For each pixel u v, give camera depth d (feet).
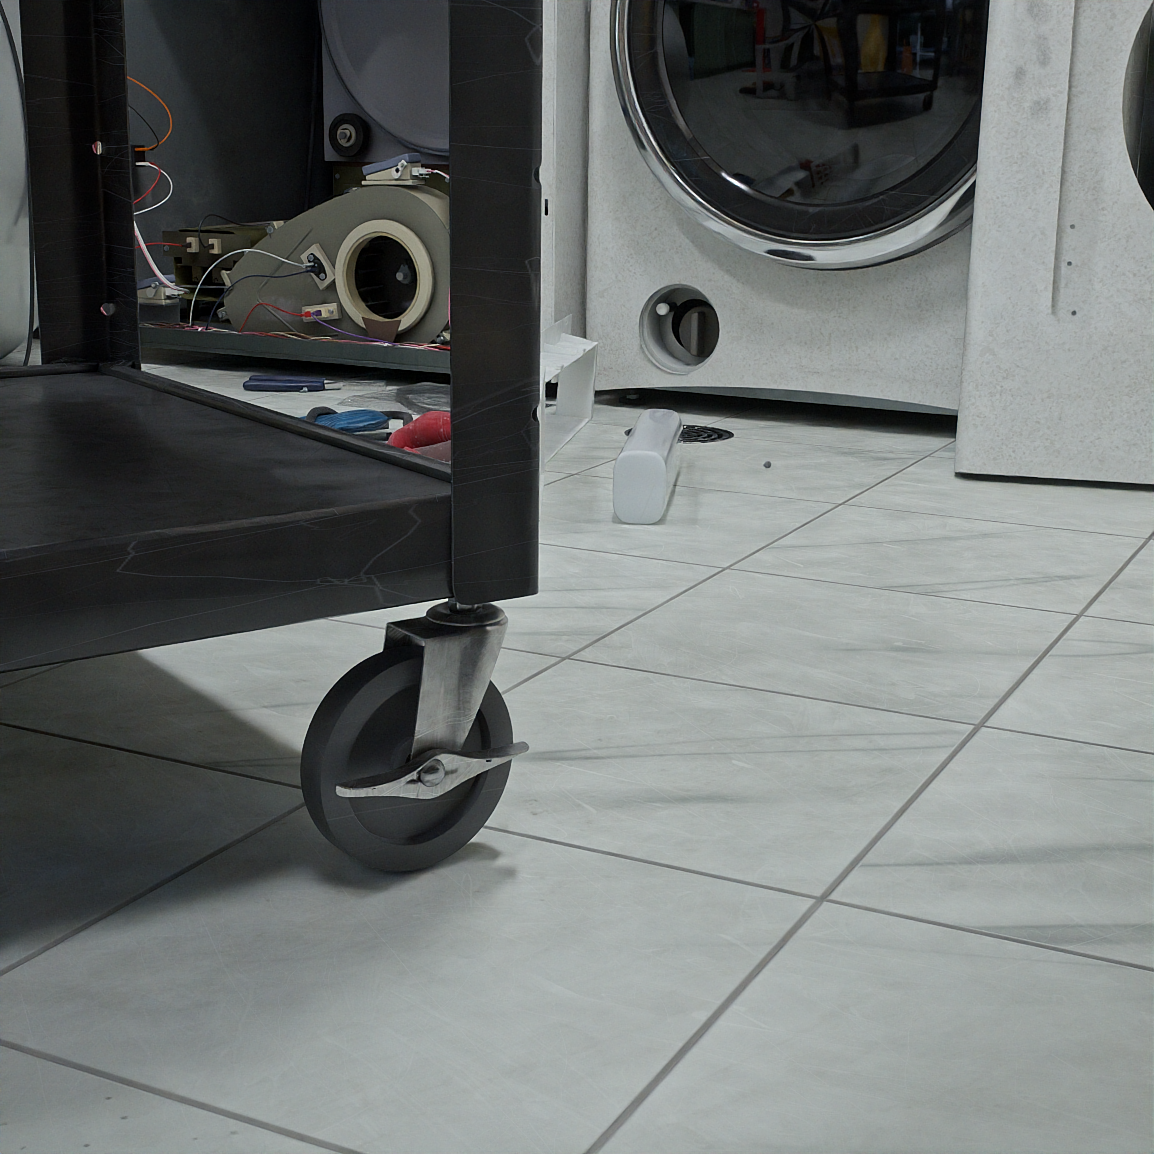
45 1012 2.608
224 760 3.616
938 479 6.470
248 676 4.148
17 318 7.936
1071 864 3.167
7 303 7.792
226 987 2.688
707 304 7.784
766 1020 2.611
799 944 2.851
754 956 2.808
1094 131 6.406
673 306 7.766
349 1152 2.274
